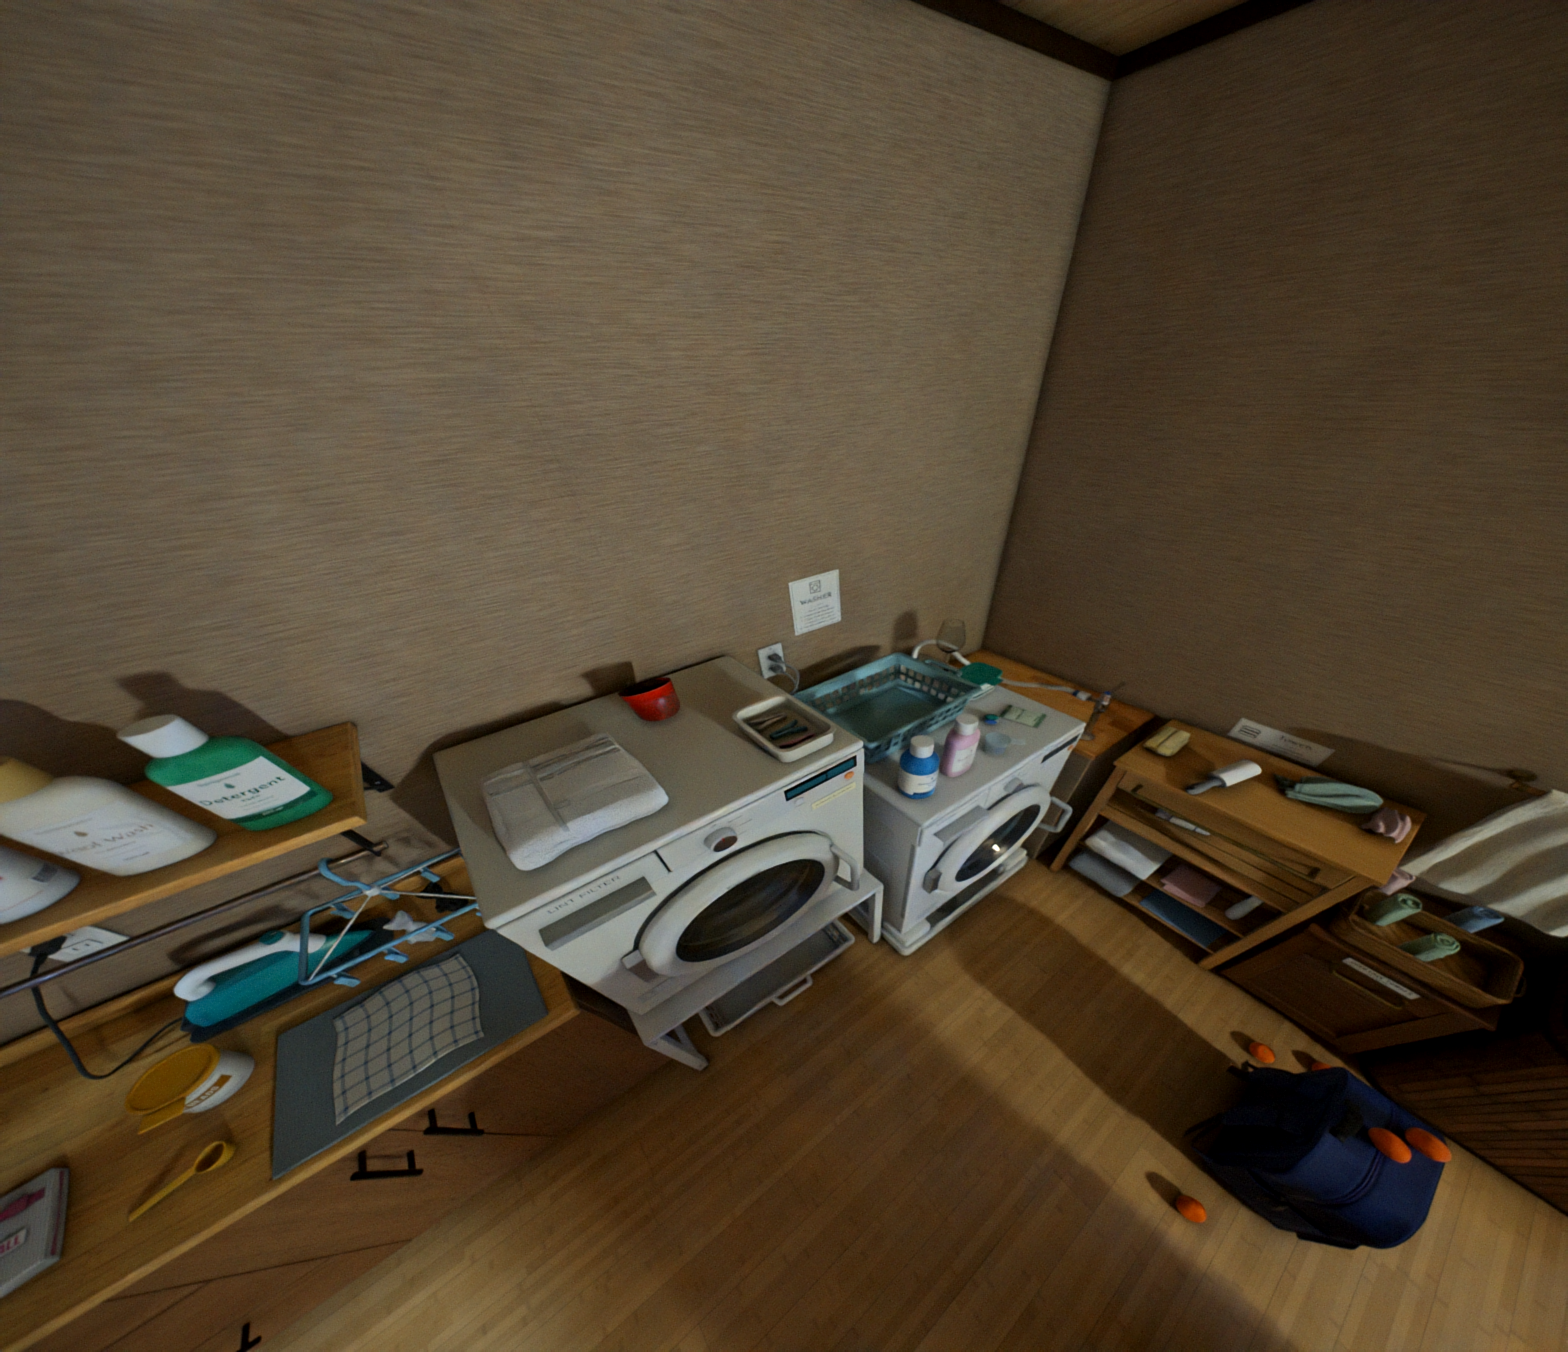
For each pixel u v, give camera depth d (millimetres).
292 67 465
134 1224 648
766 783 809
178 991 804
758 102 661
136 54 423
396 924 904
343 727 804
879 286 896
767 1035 1442
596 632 981
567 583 892
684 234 698
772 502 1034
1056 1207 1124
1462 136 702
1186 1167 1169
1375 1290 1005
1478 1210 1091
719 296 766
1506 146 683
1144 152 934
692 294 745
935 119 791
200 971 810
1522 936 1152
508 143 563
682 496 918
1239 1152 1081
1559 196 675
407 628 791
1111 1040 1394
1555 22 620
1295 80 776
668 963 878
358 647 768
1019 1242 1081
